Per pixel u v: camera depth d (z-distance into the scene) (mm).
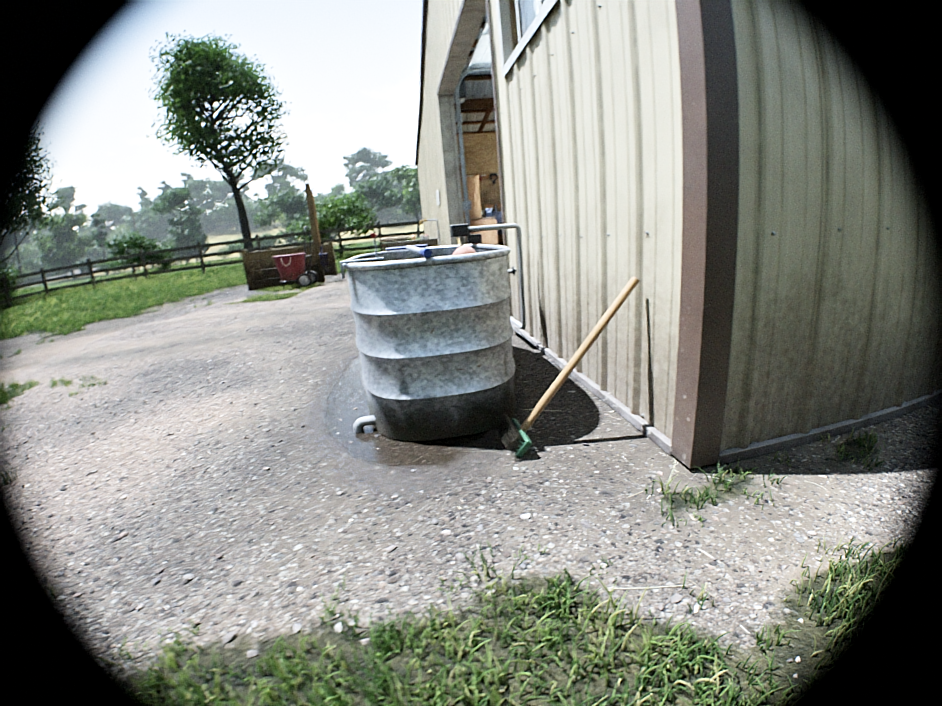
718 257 940
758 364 1039
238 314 4717
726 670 564
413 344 1298
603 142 1354
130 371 2641
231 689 596
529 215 2263
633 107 1128
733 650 595
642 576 777
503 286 1384
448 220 5691
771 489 973
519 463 1219
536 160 1998
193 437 1565
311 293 6101
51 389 2374
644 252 1224
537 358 2160
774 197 949
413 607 758
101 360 3057
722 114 855
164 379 2385
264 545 950
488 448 1310
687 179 952
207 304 5990
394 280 1246
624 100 1191
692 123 898
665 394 1201
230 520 1048
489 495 1083
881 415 1169
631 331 1359
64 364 3048
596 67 1293
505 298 1376
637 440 1283
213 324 4186
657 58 1006
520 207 2407
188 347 3203
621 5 1106
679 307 1056
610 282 1459
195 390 2133
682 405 1092
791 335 1058
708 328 983
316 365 2398
